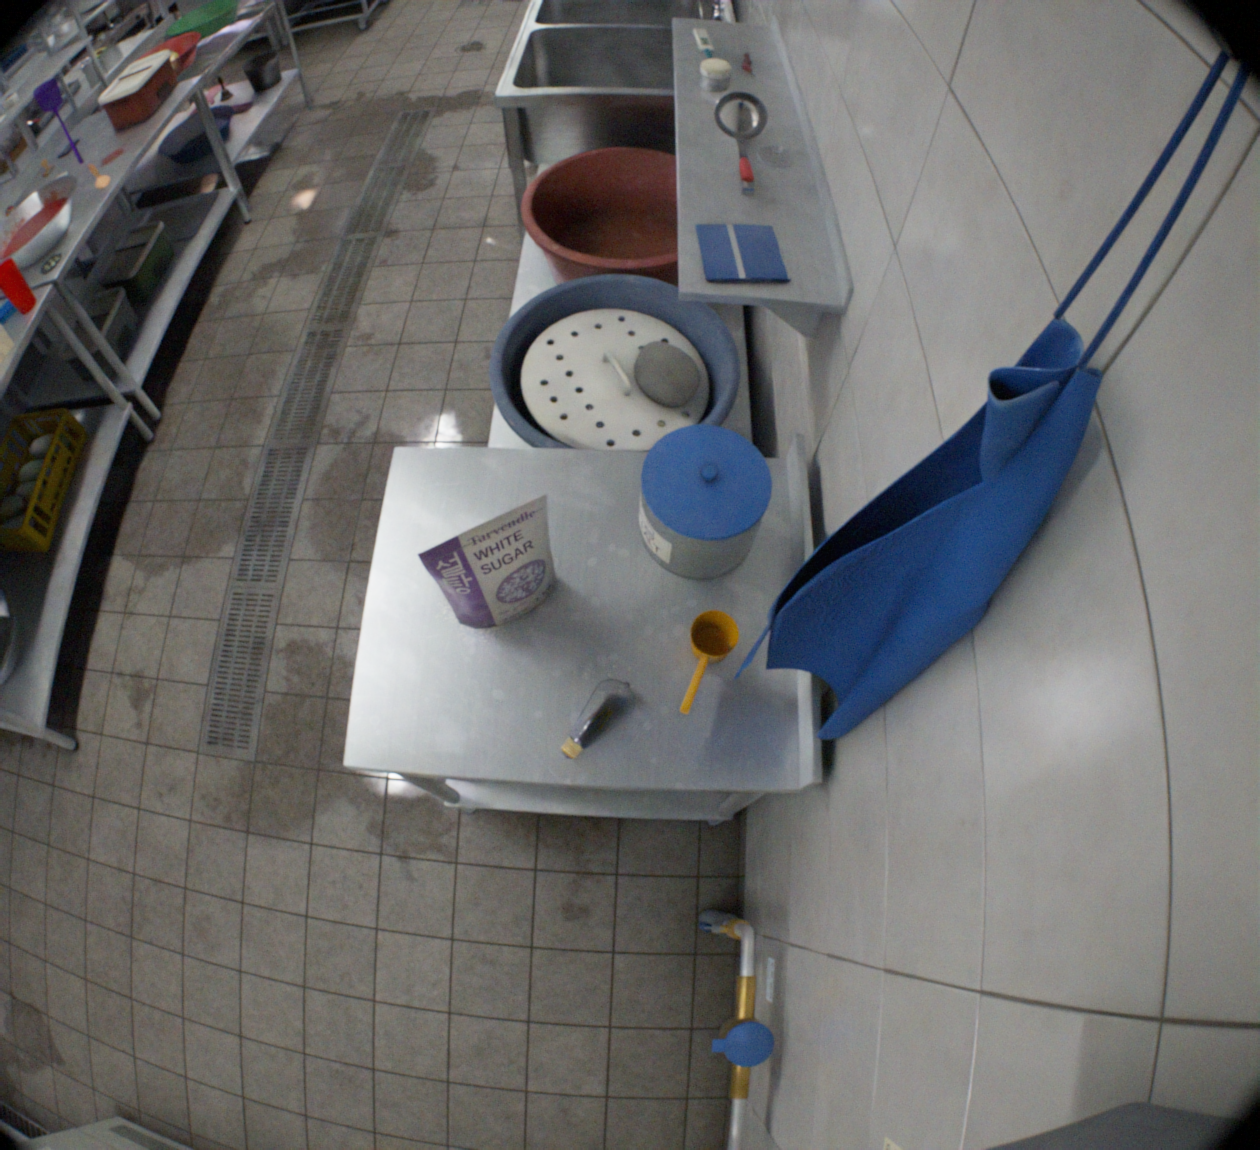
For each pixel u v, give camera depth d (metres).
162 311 2.292
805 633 0.877
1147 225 0.321
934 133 0.636
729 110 1.178
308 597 2.103
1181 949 0.275
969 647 0.628
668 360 1.560
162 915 1.731
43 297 1.534
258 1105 1.530
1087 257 0.399
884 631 0.745
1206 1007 0.236
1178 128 0.208
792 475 1.231
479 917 1.781
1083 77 0.341
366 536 2.175
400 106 3.088
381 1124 1.541
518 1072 1.621
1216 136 0.185
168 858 1.798
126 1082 1.500
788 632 0.851
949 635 0.607
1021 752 0.512
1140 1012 0.293
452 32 3.443
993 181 0.523
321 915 1.766
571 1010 1.691
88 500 1.990
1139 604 0.370
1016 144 0.467
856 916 0.868
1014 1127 0.382
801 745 1.084
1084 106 0.353
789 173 1.154
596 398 1.588
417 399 2.359
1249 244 0.231
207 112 2.217
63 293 1.652
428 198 2.762
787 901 1.264
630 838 1.862
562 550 1.221
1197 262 0.281
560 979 1.722
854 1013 0.809
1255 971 0.208
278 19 3.324
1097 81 0.326
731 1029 1.094
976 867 0.562
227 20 2.263
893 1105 0.618
